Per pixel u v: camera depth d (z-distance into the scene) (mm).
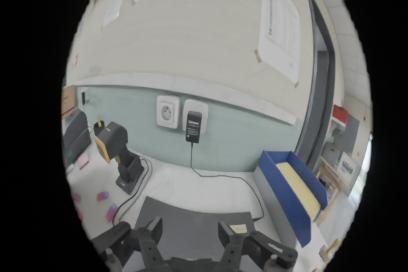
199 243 132
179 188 269
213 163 384
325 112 621
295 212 132
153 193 212
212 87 284
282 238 130
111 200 94
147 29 199
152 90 268
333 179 393
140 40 205
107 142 97
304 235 69
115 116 255
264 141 394
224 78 297
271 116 362
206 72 284
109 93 217
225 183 340
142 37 203
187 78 266
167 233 126
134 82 232
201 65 275
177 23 219
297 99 364
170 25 217
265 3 216
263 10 228
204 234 155
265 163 321
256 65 296
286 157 402
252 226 181
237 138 366
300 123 414
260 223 202
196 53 262
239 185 341
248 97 309
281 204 192
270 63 297
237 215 213
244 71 298
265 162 323
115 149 124
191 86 274
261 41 269
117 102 242
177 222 160
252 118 351
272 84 323
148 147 324
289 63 303
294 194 158
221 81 298
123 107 256
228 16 234
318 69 674
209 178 345
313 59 304
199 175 345
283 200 190
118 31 149
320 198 138
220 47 266
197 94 284
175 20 214
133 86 247
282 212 176
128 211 117
